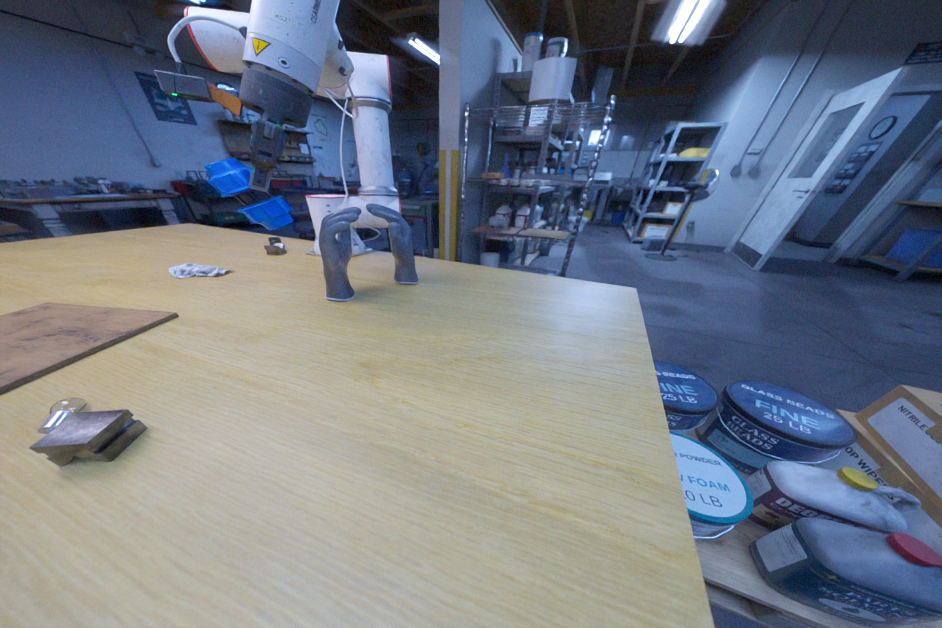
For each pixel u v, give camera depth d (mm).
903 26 2392
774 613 555
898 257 2874
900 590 438
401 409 324
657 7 3247
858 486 535
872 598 463
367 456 269
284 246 909
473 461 267
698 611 178
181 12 3046
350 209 513
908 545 443
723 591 626
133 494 233
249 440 282
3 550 197
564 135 2562
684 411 723
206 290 622
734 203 3403
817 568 487
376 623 170
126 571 189
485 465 264
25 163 2712
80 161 2992
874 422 689
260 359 402
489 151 2010
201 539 206
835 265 3259
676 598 183
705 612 178
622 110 5315
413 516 223
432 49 3130
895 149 3427
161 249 919
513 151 2660
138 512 221
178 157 3666
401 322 512
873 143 3651
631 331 504
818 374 1380
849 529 494
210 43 383
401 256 619
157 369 377
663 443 291
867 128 3811
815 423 692
